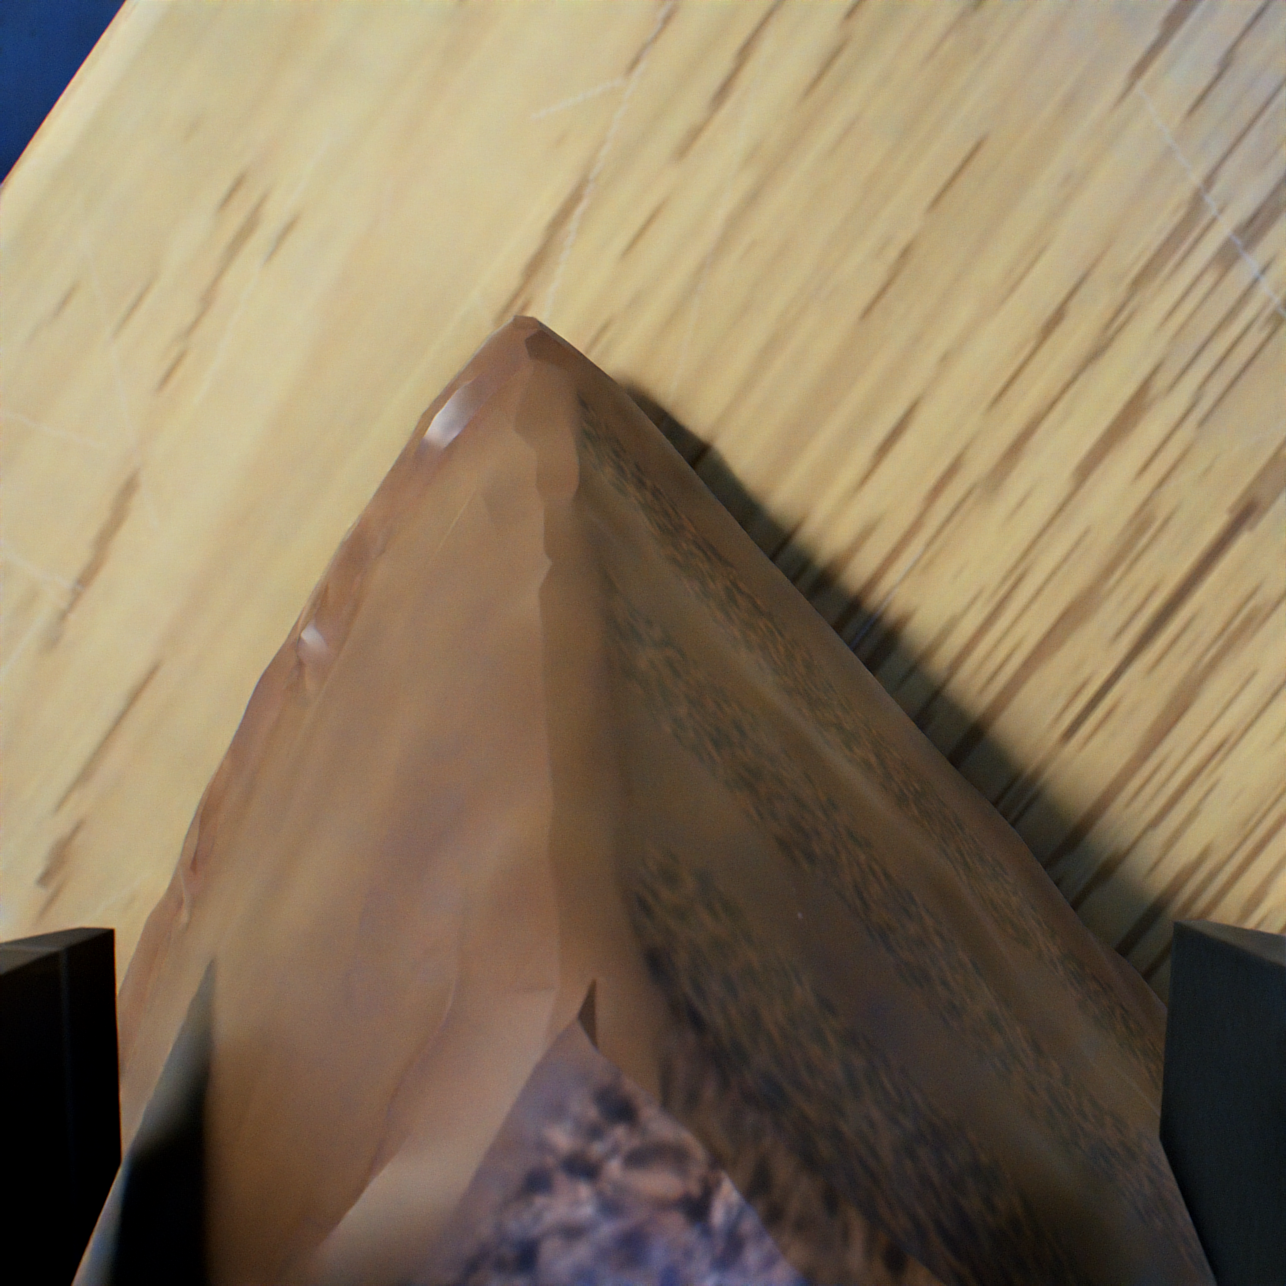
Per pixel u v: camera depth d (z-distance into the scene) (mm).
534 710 71
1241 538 132
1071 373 125
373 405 114
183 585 114
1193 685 135
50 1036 75
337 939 69
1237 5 120
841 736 105
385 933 66
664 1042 57
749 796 81
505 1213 55
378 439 115
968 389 124
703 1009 60
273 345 112
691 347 118
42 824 117
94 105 105
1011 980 101
